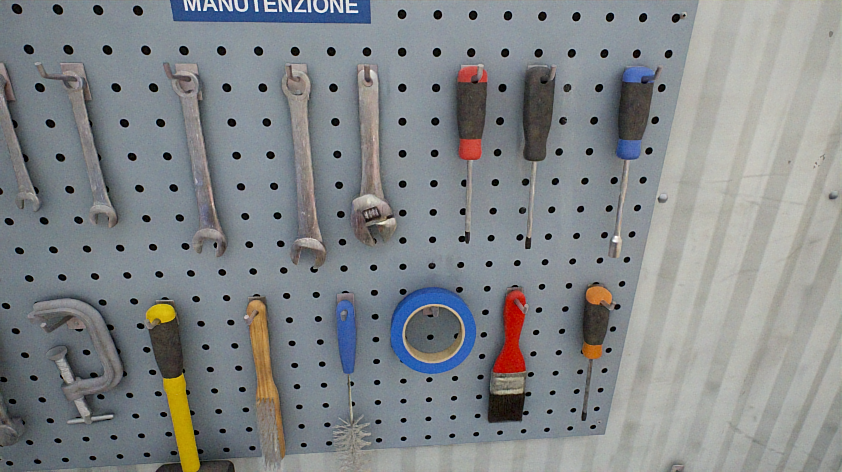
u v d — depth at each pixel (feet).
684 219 2.384
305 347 2.392
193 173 1.948
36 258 2.086
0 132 1.872
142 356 2.328
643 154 2.147
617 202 2.229
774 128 2.253
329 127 1.977
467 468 2.959
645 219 2.278
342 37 1.847
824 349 2.802
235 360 2.385
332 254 2.204
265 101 1.914
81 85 1.797
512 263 2.308
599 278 2.386
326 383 2.491
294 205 2.095
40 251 2.075
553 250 2.300
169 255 2.135
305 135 1.933
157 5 1.749
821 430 3.110
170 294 2.211
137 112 1.887
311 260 2.207
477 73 1.764
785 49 2.111
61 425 2.446
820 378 2.919
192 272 2.177
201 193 1.978
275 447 2.448
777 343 2.782
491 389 2.519
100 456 2.548
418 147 2.043
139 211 2.045
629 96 1.945
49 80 1.815
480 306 2.388
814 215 2.462
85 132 1.863
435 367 2.299
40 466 2.539
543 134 1.953
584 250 2.315
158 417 2.481
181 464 2.444
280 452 2.521
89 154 1.893
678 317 2.614
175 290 2.205
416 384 2.547
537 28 1.897
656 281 2.536
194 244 2.049
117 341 2.283
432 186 2.118
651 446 2.994
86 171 1.959
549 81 1.885
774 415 2.989
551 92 1.902
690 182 2.312
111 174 1.973
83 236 2.066
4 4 1.706
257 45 1.831
